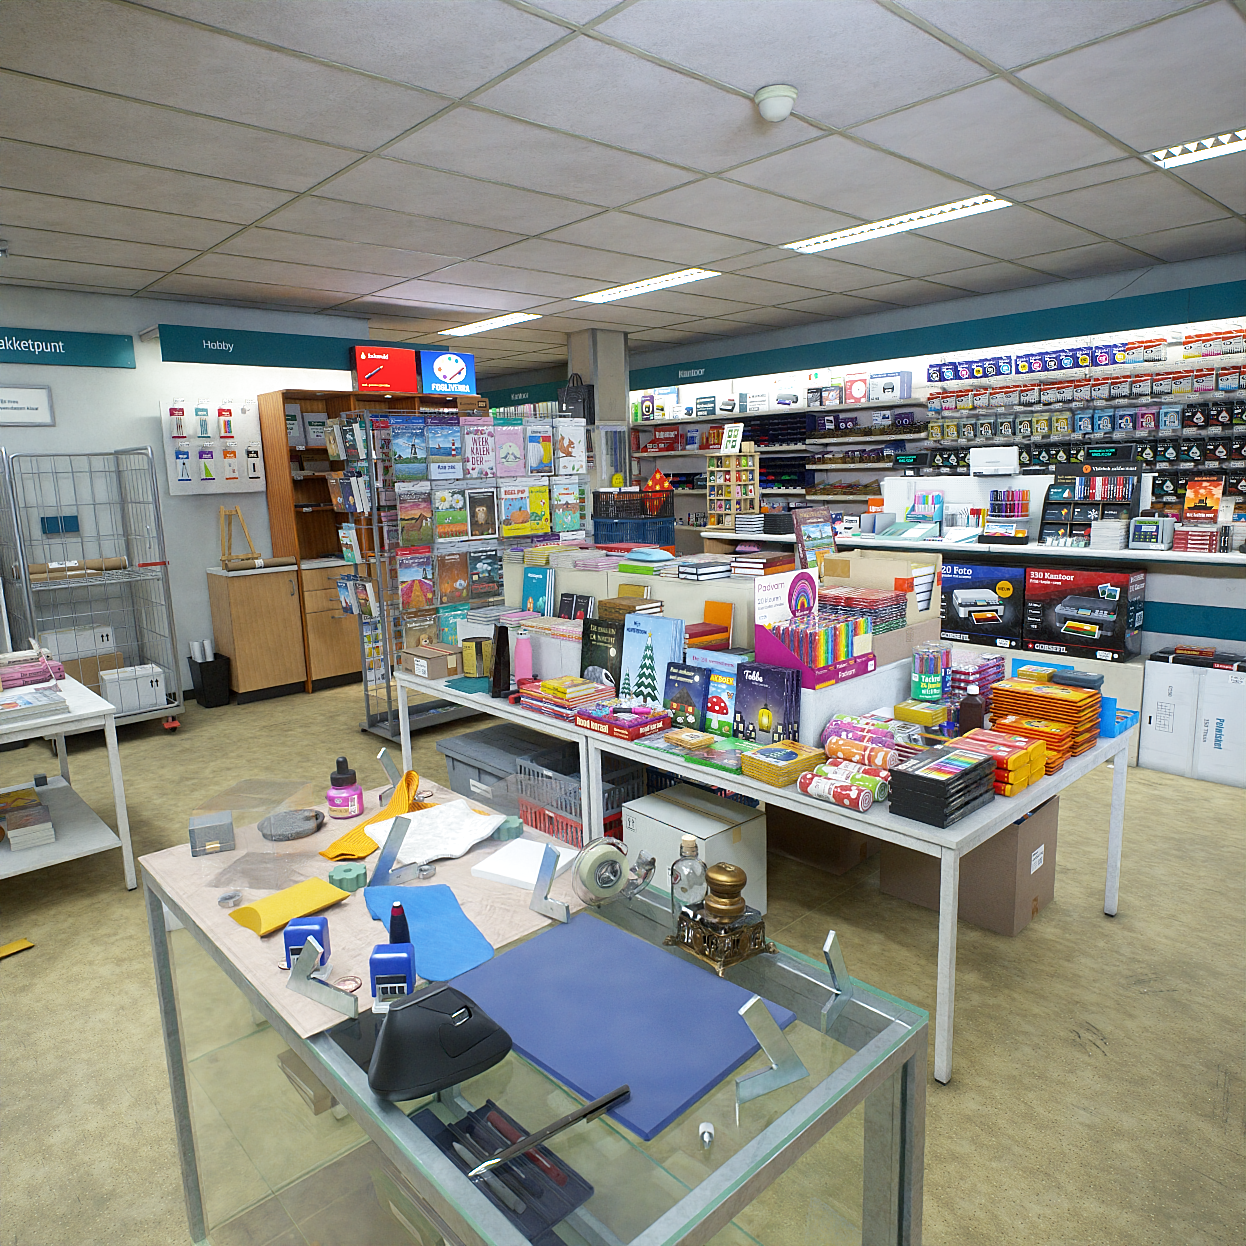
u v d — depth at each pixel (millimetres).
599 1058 733
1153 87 2874
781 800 2363
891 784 2150
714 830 2761
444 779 4338
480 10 2255
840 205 4096
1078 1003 2416
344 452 4690
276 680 5993
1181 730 4039
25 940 2885
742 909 882
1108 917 2855
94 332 5472
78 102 2721
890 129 3167
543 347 8570
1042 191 3981
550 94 2776
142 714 5121
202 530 6024
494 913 992
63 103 2725
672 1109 672
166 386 5779
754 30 2407
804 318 7333
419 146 3182
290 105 2794
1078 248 5124
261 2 2183
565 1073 716
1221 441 5304
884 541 4983
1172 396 5387
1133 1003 2408
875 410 7189
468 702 3470
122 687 5106
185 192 3605
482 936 939
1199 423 5382
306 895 1000
